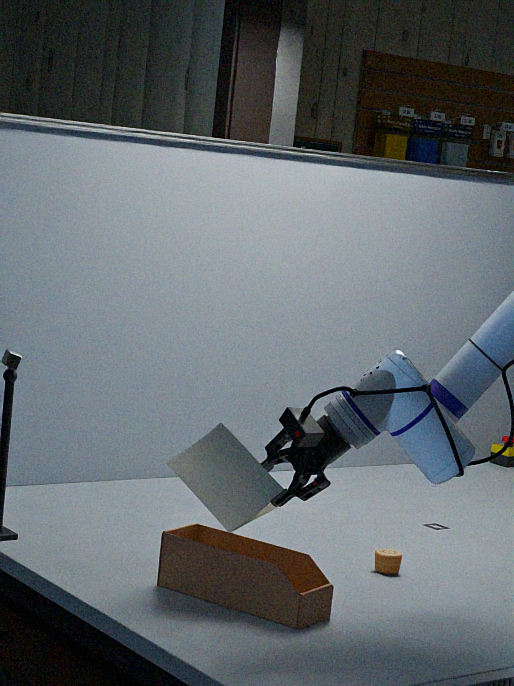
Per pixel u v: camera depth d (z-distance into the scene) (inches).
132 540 112.46
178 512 123.03
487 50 233.21
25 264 123.68
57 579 100.18
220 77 145.54
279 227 139.70
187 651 88.15
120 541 111.80
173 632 91.44
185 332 134.94
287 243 140.61
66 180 124.79
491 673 90.28
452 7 227.35
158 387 134.07
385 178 146.96
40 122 121.73
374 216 146.87
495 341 101.50
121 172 128.00
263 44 145.54
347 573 109.41
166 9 155.21
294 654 89.64
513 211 159.09
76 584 99.48
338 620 97.50
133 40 160.72
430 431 96.50
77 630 97.29
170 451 136.06
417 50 224.69
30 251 123.77
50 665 164.69
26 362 125.24
